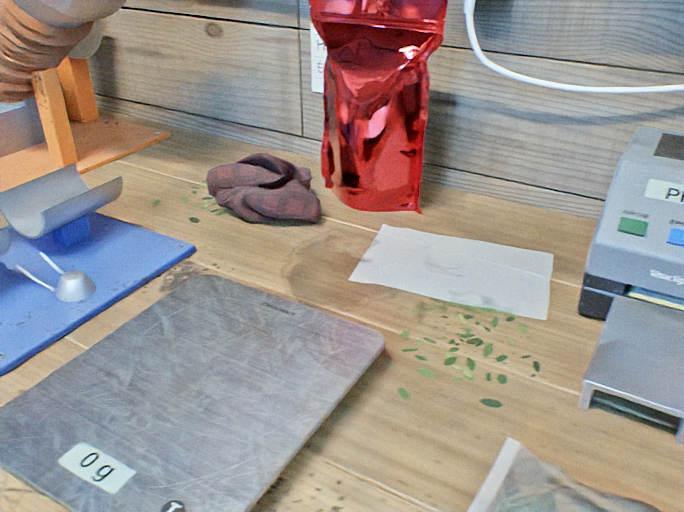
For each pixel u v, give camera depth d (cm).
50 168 102.8
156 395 54.1
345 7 82.4
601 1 76.5
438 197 94.9
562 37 80.5
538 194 91.6
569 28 79.6
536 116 86.6
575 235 84.6
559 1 78.8
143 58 119.8
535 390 58.9
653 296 64.4
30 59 92.1
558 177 88.8
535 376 60.5
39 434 50.3
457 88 90.6
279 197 84.4
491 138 91.3
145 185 98.9
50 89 97.1
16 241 81.5
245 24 104.6
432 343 65.1
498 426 55.0
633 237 62.9
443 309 69.9
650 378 54.2
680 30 73.6
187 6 108.9
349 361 57.9
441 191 96.7
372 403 57.4
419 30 79.0
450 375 60.7
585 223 87.6
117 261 77.1
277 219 86.7
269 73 106.4
